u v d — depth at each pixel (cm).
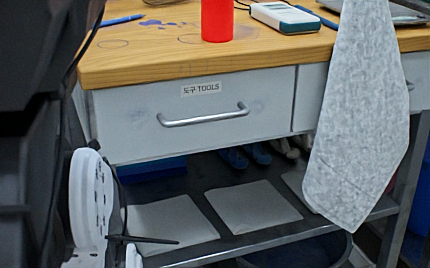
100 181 44.0
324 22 94.3
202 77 80.0
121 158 81.1
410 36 90.8
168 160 124.5
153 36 86.7
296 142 138.1
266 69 83.7
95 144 49.1
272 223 107.9
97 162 42.7
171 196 117.2
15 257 27.2
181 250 100.3
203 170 127.7
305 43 84.3
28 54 22.9
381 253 124.3
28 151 29.5
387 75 86.1
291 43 84.1
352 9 81.7
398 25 94.4
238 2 110.4
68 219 39.4
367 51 83.6
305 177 93.0
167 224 107.2
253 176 125.5
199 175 125.6
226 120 85.3
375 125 88.8
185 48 80.7
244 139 88.4
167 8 105.4
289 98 88.0
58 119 37.8
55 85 31.2
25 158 29.2
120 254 71.6
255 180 123.8
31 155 30.0
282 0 113.2
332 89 85.0
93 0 31.1
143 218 107.6
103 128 77.6
